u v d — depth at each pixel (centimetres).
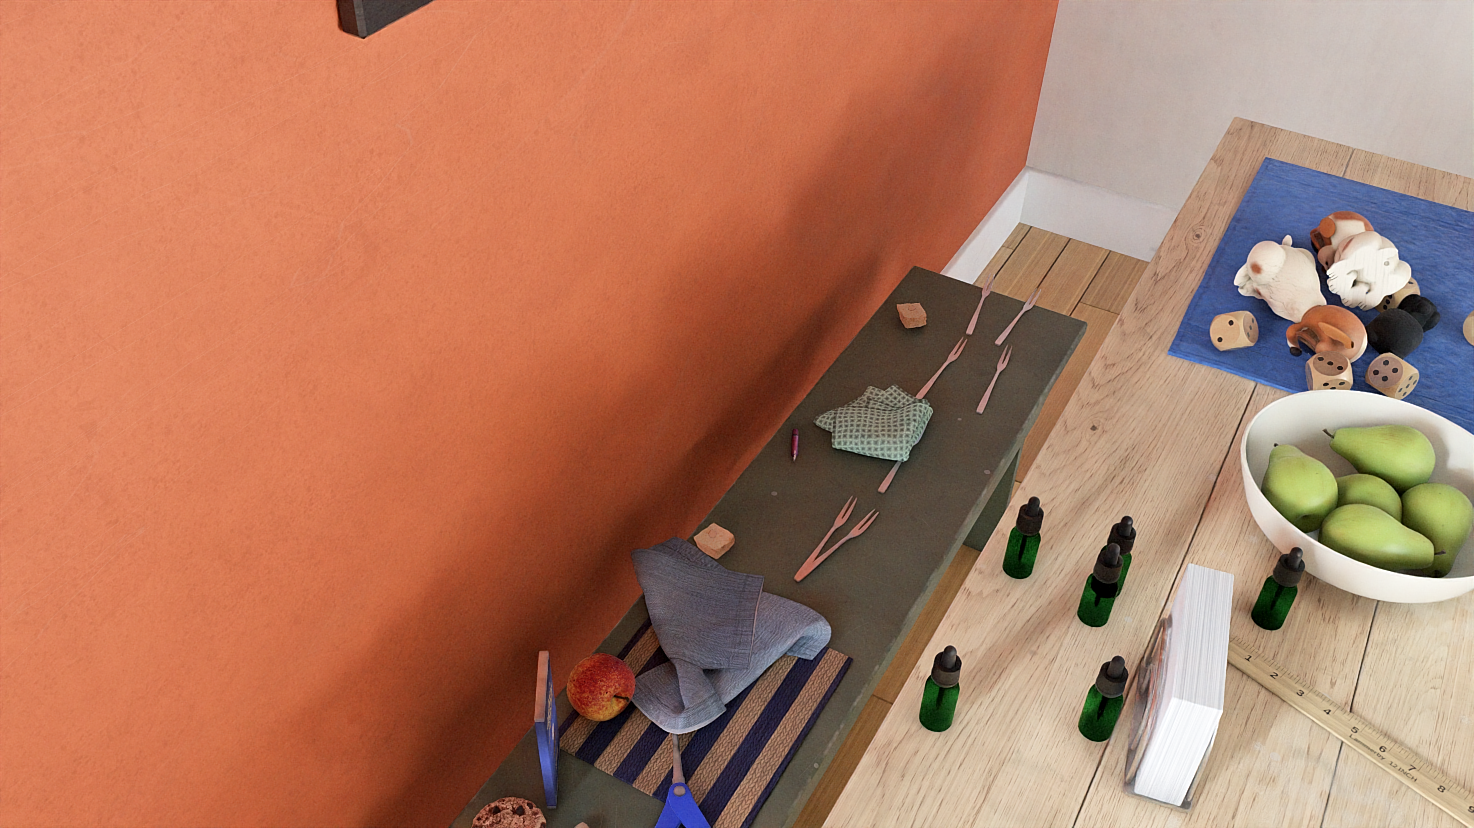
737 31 153.1
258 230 96.4
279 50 92.1
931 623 219.1
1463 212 176.8
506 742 164.8
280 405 105.2
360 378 113.1
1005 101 270.7
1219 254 167.1
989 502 224.1
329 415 111.1
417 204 111.7
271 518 109.1
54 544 89.7
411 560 130.4
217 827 117.3
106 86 80.8
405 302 115.0
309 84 95.8
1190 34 271.3
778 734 146.9
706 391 182.8
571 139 129.6
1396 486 128.2
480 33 111.2
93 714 98.6
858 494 177.0
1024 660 117.1
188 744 109.7
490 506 140.6
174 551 100.2
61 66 77.6
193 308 93.4
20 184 77.9
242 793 118.9
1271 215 174.6
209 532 103.0
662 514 184.1
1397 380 142.4
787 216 186.8
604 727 146.8
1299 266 151.5
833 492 177.1
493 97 116.0
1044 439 255.1
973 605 121.8
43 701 93.7
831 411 188.6
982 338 204.2
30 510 86.9
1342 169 185.5
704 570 164.8
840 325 225.5
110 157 82.8
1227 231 171.2
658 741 145.7
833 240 207.4
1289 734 112.1
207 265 93.1
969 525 185.7
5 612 88.0
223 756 114.5
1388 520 119.3
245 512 105.9
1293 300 150.7
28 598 89.3
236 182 92.9
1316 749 111.0
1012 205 301.9
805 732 147.2
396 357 116.6
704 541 166.1
